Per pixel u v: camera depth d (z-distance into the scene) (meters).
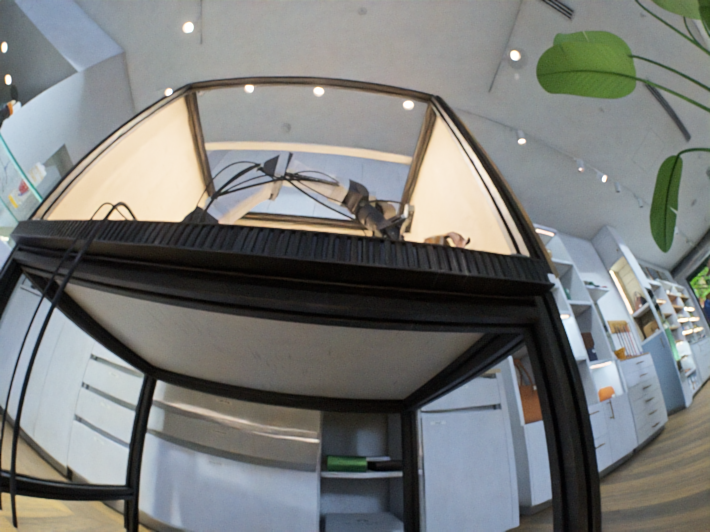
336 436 1.422
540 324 0.314
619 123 1.952
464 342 0.490
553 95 1.936
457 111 2.221
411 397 0.833
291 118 2.309
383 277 0.285
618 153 2.275
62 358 0.712
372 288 0.306
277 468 0.804
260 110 2.203
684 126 1.529
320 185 0.702
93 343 0.844
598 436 1.197
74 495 0.206
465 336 0.467
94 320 0.484
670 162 0.550
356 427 1.479
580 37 0.645
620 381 1.536
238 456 0.827
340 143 2.567
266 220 1.455
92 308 0.429
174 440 0.779
